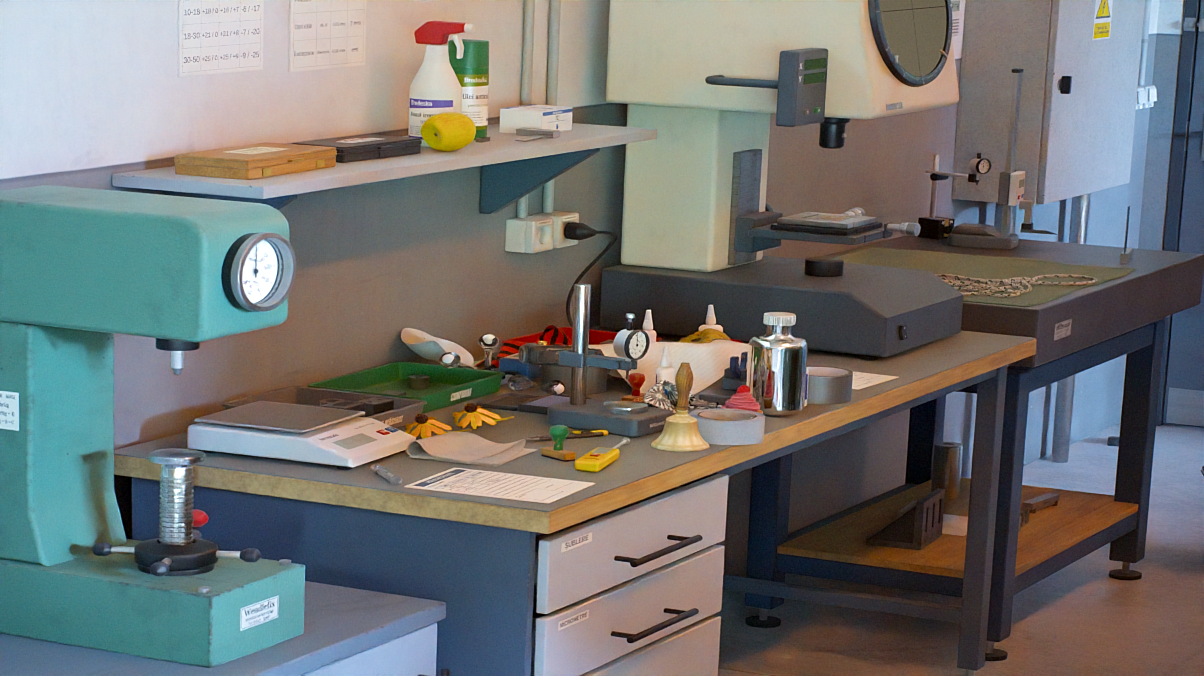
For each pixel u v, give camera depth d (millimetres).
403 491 4146
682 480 4384
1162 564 6805
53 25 4145
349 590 4085
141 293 3628
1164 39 8244
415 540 4176
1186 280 6461
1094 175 7303
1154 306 6296
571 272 5550
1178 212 8320
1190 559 6860
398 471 4277
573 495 4147
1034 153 7008
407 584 4197
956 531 6282
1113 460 7969
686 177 5464
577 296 4618
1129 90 7432
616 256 5695
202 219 3595
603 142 5037
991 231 6556
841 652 5989
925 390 5161
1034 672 5877
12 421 3762
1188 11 8194
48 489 3801
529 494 4140
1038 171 7020
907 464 6827
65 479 3828
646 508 4343
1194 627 6252
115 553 3869
